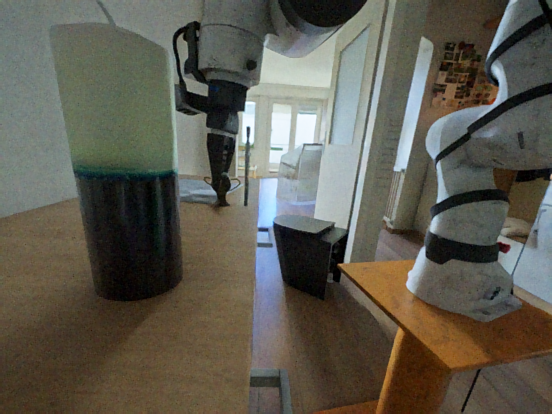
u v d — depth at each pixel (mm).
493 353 393
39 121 331
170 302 154
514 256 1854
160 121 135
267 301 1601
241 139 7443
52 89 349
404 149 2937
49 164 350
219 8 294
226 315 145
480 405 1009
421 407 578
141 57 120
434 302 507
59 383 100
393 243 2774
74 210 328
